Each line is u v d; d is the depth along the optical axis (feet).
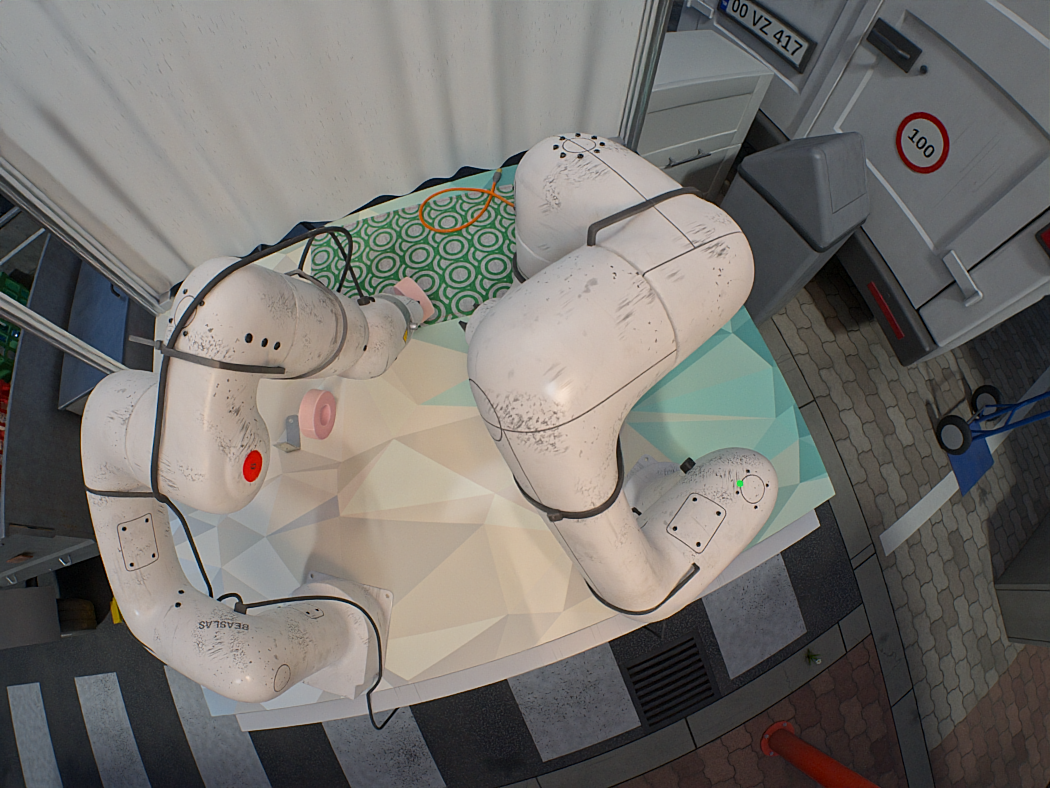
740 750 3.613
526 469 0.665
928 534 4.359
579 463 0.622
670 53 3.712
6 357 3.020
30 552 2.100
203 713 3.628
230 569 1.730
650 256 0.615
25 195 1.047
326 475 1.897
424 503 1.864
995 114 1.910
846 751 3.451
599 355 0.582
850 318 5.462
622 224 0.670
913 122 2.722
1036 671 3.398
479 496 1.876
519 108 2.221
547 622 1.699
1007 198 2.118
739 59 3.789
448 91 1.937
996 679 3.477
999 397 4.389
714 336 2.134
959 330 3.122
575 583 1.754
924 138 2.693
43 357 2.316
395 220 2.361
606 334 0.583
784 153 3.126
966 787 2.945
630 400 0.645
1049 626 2.991
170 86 1.187
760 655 4.008
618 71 2.083
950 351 5.334
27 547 1.939
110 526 0.754
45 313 2.386
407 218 2.364
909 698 3.595
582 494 0.650
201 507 0.696
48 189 1.194
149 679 3.696
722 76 3.593
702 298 0.631
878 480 4.651
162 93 1.202
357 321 1.158
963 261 2.815
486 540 1.815
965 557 4.194
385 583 1.745
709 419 1.990
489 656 1.648
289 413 1.993
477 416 1.993
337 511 1.844
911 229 3.316
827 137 3.154
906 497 4.554
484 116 2.118
